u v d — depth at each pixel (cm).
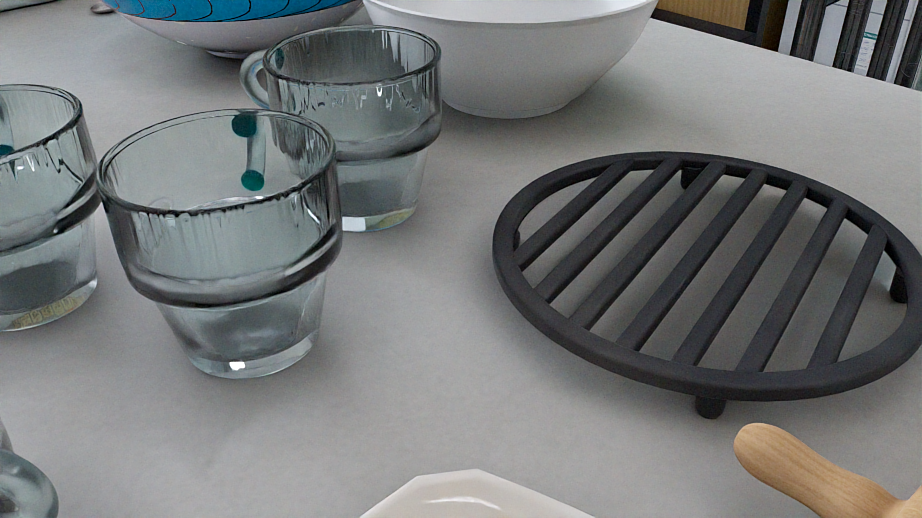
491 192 43.6
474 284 36.4
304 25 56.5
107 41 66.1
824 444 28.0
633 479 26.8
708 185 40.3
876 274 36.7
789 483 23.7
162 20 54.0
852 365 28.6
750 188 39.8
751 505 25.8
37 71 60.3
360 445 28.2
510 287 33.0
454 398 30.2
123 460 27.7
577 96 51.9
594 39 45.3
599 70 48.5
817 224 40.5
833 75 57.9
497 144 48.7
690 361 29.0
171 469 27.4
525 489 22.5
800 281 33.1
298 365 31.8
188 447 28.2
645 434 28.5
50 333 33.7
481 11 59.8
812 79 57.3
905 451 27.7
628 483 26.7
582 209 38.5
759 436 24.5
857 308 31.6
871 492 22.4
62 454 28.0
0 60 62.6
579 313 31.4
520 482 26.8
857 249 38.5
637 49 62.9
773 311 31.4
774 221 37.2
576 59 46.0
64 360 32.2
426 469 27.3
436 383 30.9
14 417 29.5
